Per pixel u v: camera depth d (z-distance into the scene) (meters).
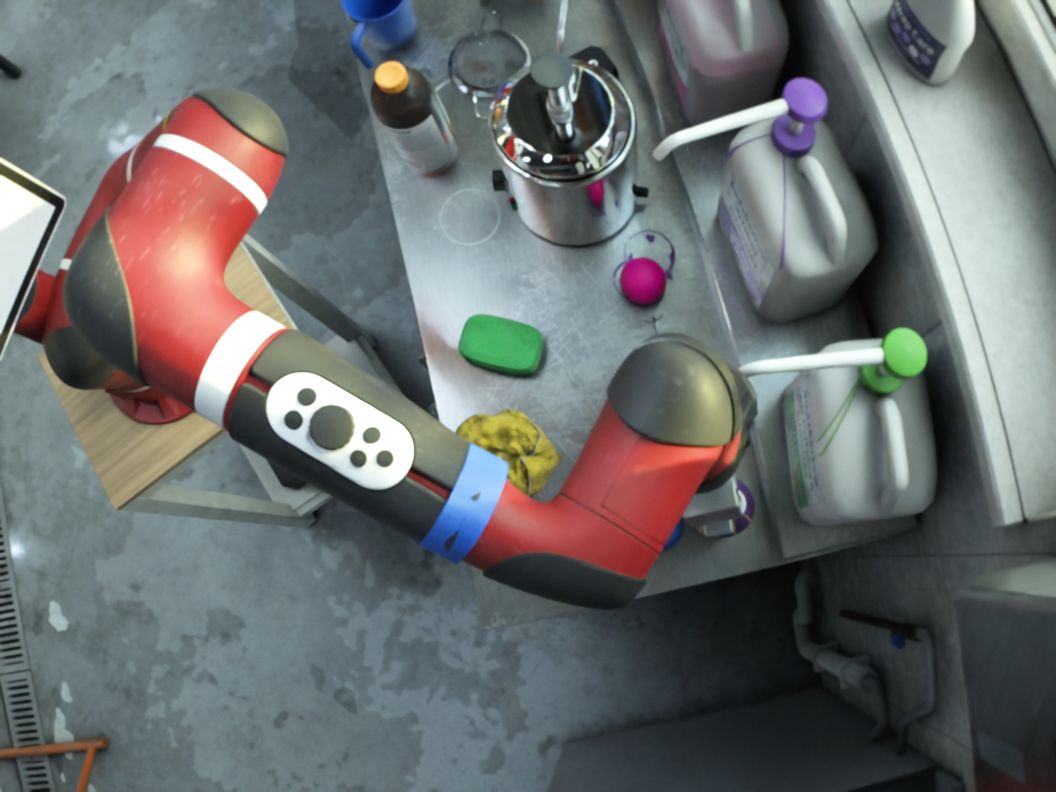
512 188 1.109
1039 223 0.703
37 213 0.955
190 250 0.654
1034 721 0.492
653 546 0.608
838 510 0.872
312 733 2.222
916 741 1.181
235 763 2.272
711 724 1.824
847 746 1.325
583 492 0.612
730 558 1.144
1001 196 0.716
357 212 2.268
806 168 0.837
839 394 0.851
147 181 0.648
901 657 1.219
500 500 0.619
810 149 0.855
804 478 0.982
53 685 2.431
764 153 0.878
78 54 2.556
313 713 2.224
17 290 0.981
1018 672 0.517
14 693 2.470
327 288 2.277
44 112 2.572
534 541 0.609
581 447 1.205
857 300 1.065
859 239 0.862
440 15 1.293
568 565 0.603
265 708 2.258
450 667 2.141
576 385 1.211
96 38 2.542
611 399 0.616
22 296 0.994
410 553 2.182
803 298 0.974
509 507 0.617
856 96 0.858
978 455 0.739
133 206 0.647
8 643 2.553
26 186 0.918
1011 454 0.709
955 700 0.982
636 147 1.027
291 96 2.341
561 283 1.224
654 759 1.645
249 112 0.649
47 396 2.486
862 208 0.856
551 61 0.890
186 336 0.639
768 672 1.942
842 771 1.200
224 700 2.289
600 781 1.581
